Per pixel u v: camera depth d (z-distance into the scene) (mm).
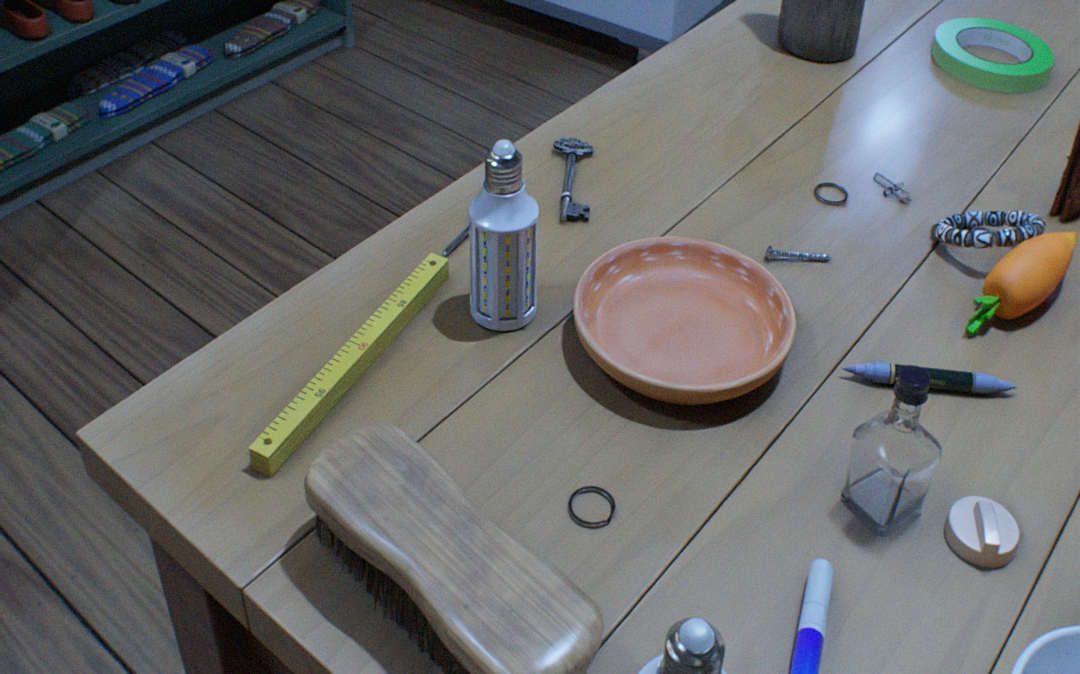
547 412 737
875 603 626
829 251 881
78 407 1895
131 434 711
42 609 1581
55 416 1877
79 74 2565
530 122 2652
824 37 1108
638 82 1083
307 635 602
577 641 539
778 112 1046
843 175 966
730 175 961
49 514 1716
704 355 767
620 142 997
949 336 805
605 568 642
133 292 2136
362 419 727
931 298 839
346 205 2373
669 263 838
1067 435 731
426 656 594
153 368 1975
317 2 2885
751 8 1221
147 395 739
